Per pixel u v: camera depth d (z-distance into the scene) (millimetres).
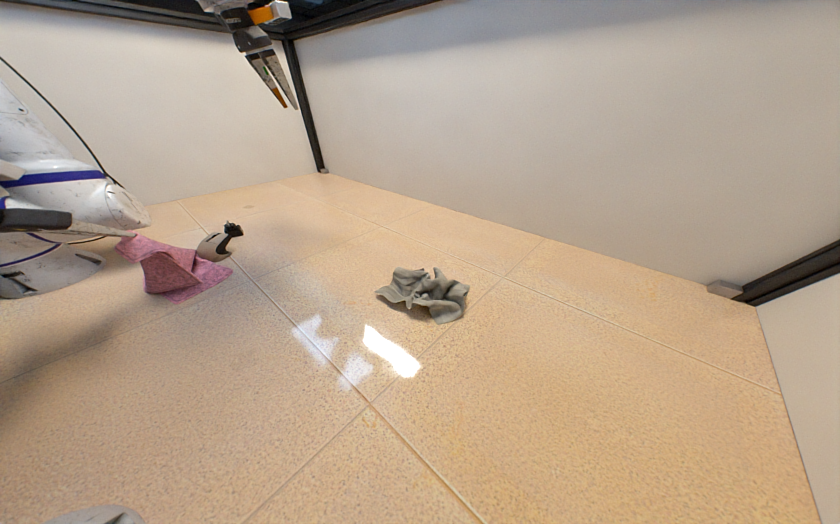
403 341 469
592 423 351
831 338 382
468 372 416
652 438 335
